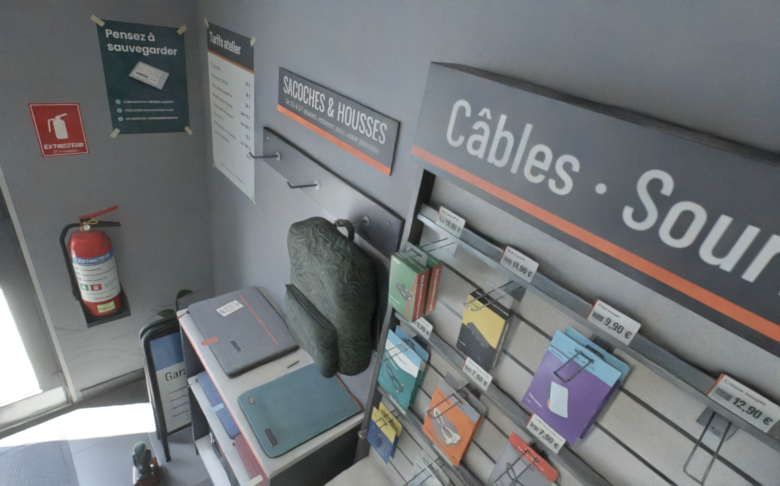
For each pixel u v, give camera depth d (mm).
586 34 596
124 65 1578
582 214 562
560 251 670
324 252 982
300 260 1057
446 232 808
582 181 552
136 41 1565
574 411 636
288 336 1497
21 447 1921
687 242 477
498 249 730
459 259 840
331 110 1098
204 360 1393
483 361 758
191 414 1858
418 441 1098
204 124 1875
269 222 1578
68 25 1423
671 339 574
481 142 658
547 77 652
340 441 1289
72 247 1655
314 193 1240
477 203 774
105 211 1691
